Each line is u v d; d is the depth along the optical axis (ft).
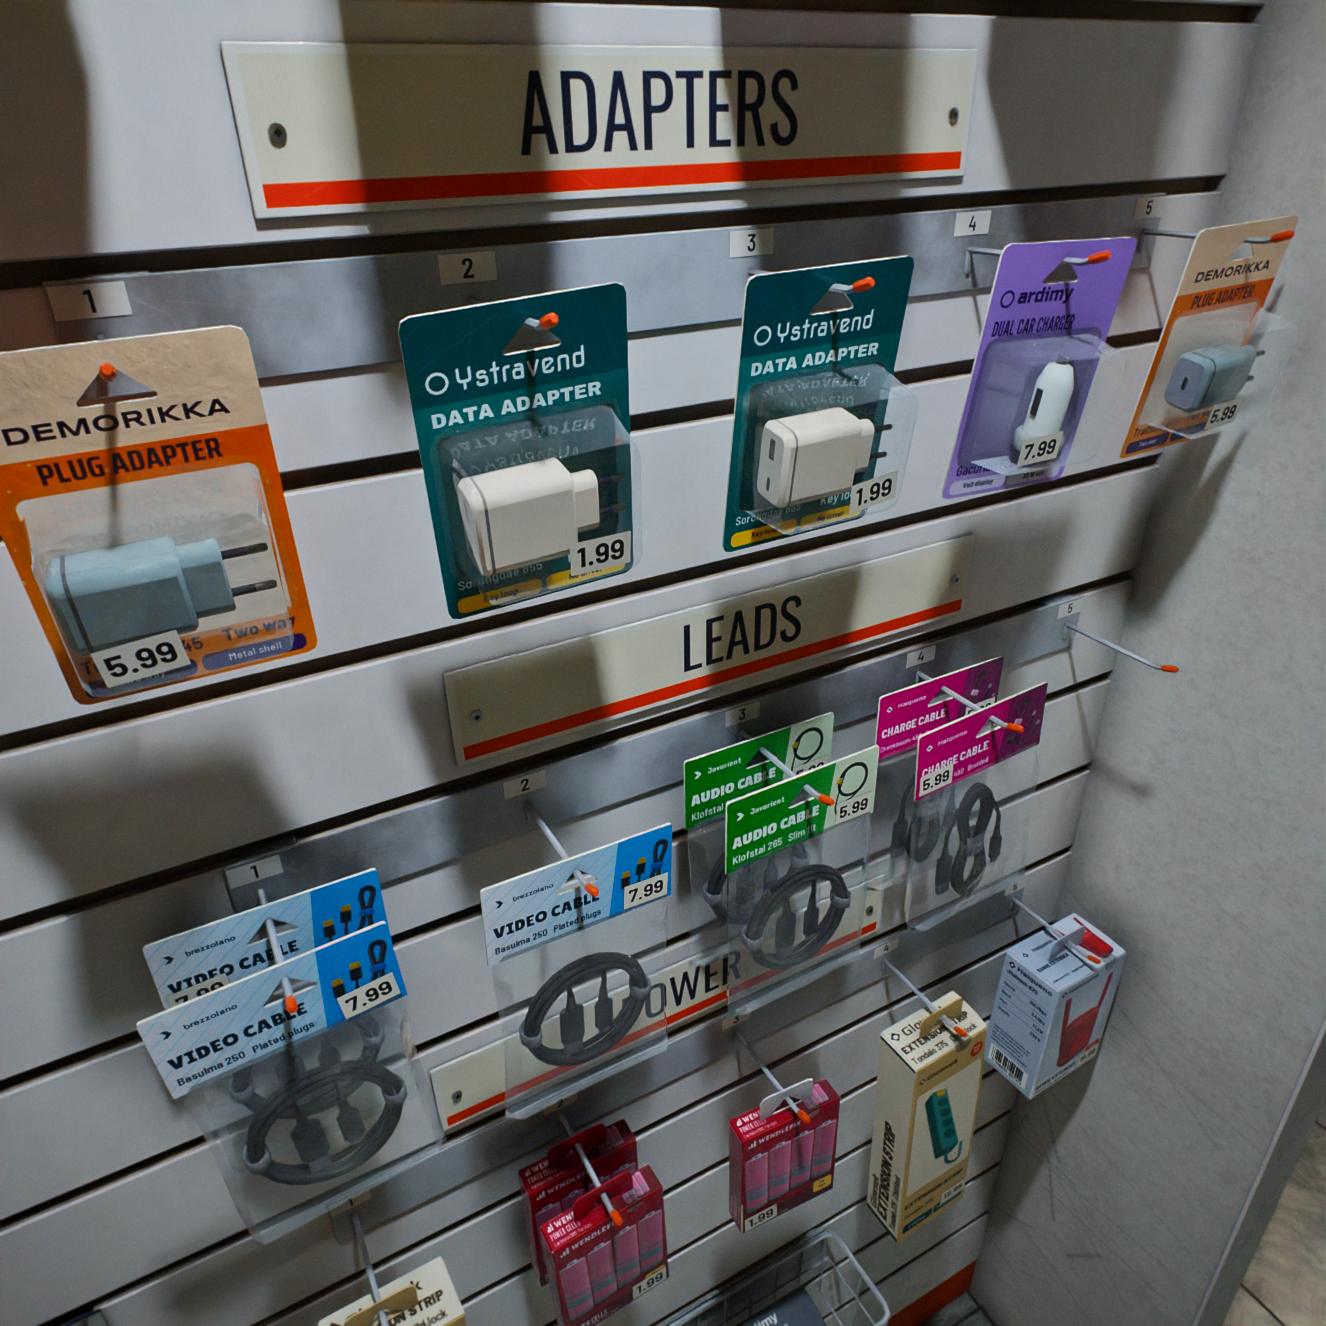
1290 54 2.081
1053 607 2.602
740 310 1.783
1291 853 2.535
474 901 2.070
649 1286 2.508
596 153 1.540
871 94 1.727
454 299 1.529
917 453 2.151
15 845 1.561
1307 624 2.351
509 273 1.553
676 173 1.616
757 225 1.727
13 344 1.291
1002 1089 3.719
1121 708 2.896
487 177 1.477
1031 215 2.015
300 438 1.514
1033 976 2.914
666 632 2.005
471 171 1.463
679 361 1.775
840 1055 3.046
